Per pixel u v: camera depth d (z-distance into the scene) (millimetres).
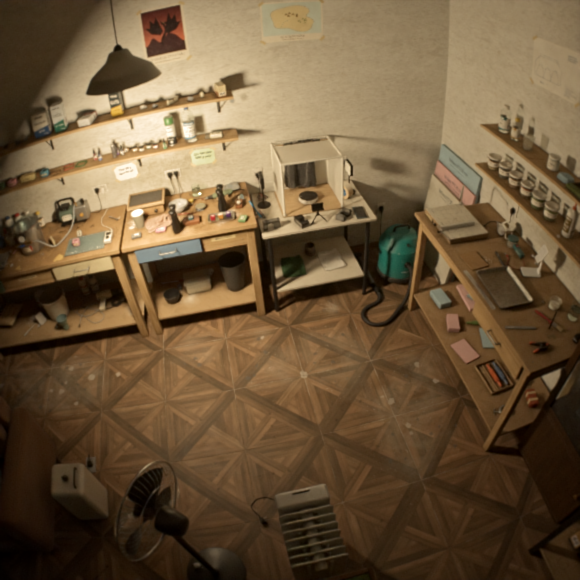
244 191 3250
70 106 2647
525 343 2036
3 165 2738
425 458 2502
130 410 2849
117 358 3205
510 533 2039
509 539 2011
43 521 1889
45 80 2462
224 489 2416
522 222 2668
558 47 1846
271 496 2378
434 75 3119
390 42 2888
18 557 1946
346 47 2861
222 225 2925
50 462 2249
